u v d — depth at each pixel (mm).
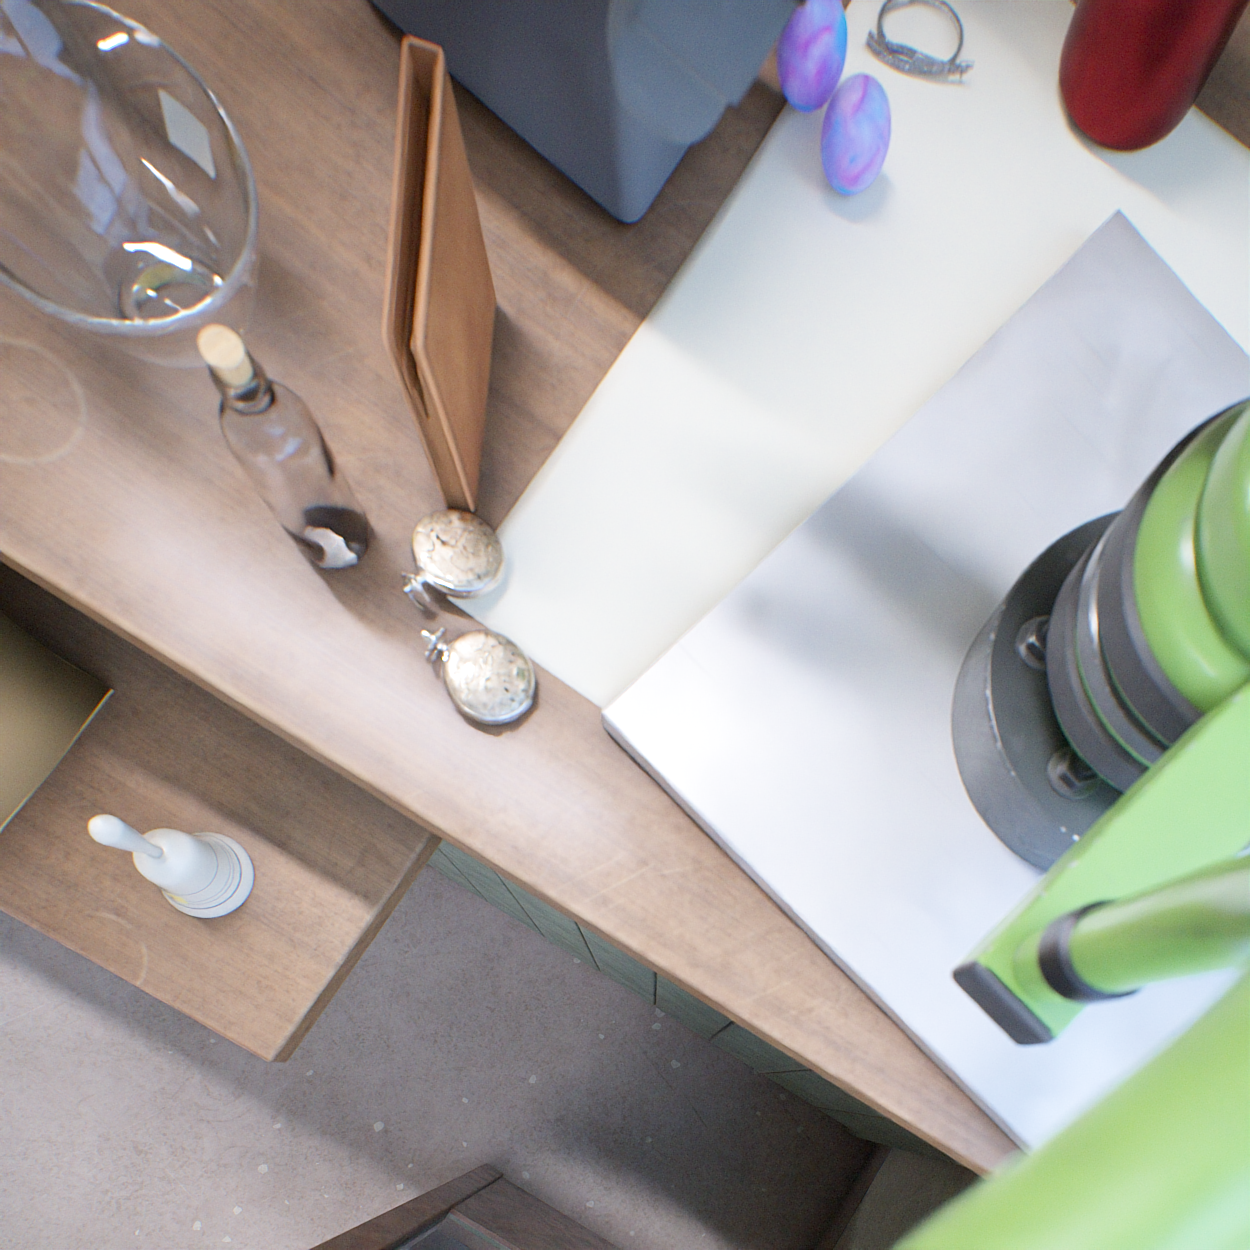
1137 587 310
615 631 440
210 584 424
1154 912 201
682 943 432
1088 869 282
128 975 630
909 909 426
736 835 420
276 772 650
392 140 447
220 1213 1269
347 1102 1296
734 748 423
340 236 442
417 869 673
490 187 451
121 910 633
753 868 421
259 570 426
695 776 421
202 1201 1268
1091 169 481
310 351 436
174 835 585
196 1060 1281
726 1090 1349
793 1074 1002
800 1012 435
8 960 1269
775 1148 1350
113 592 419
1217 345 461
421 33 440
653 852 434
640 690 421
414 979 1318
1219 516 279
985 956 277
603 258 454
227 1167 1274
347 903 648
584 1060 1332
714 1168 1339
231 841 640
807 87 448
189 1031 1283
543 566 439
